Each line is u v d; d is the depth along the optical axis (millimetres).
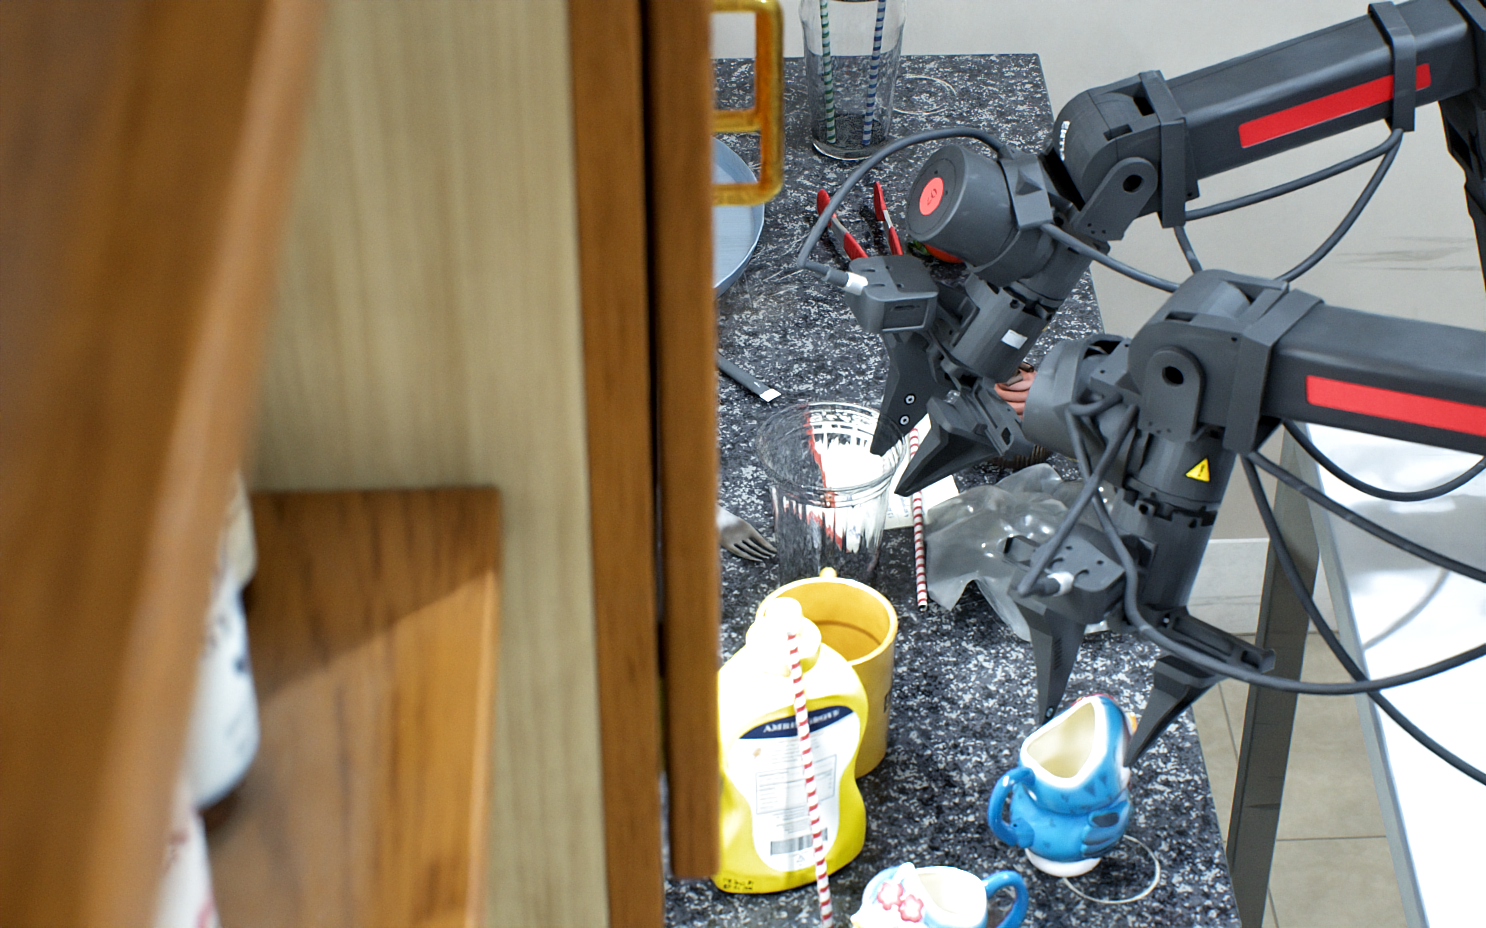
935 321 1784
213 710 724
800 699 1571
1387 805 1827
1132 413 1564
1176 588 1592
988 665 1826
